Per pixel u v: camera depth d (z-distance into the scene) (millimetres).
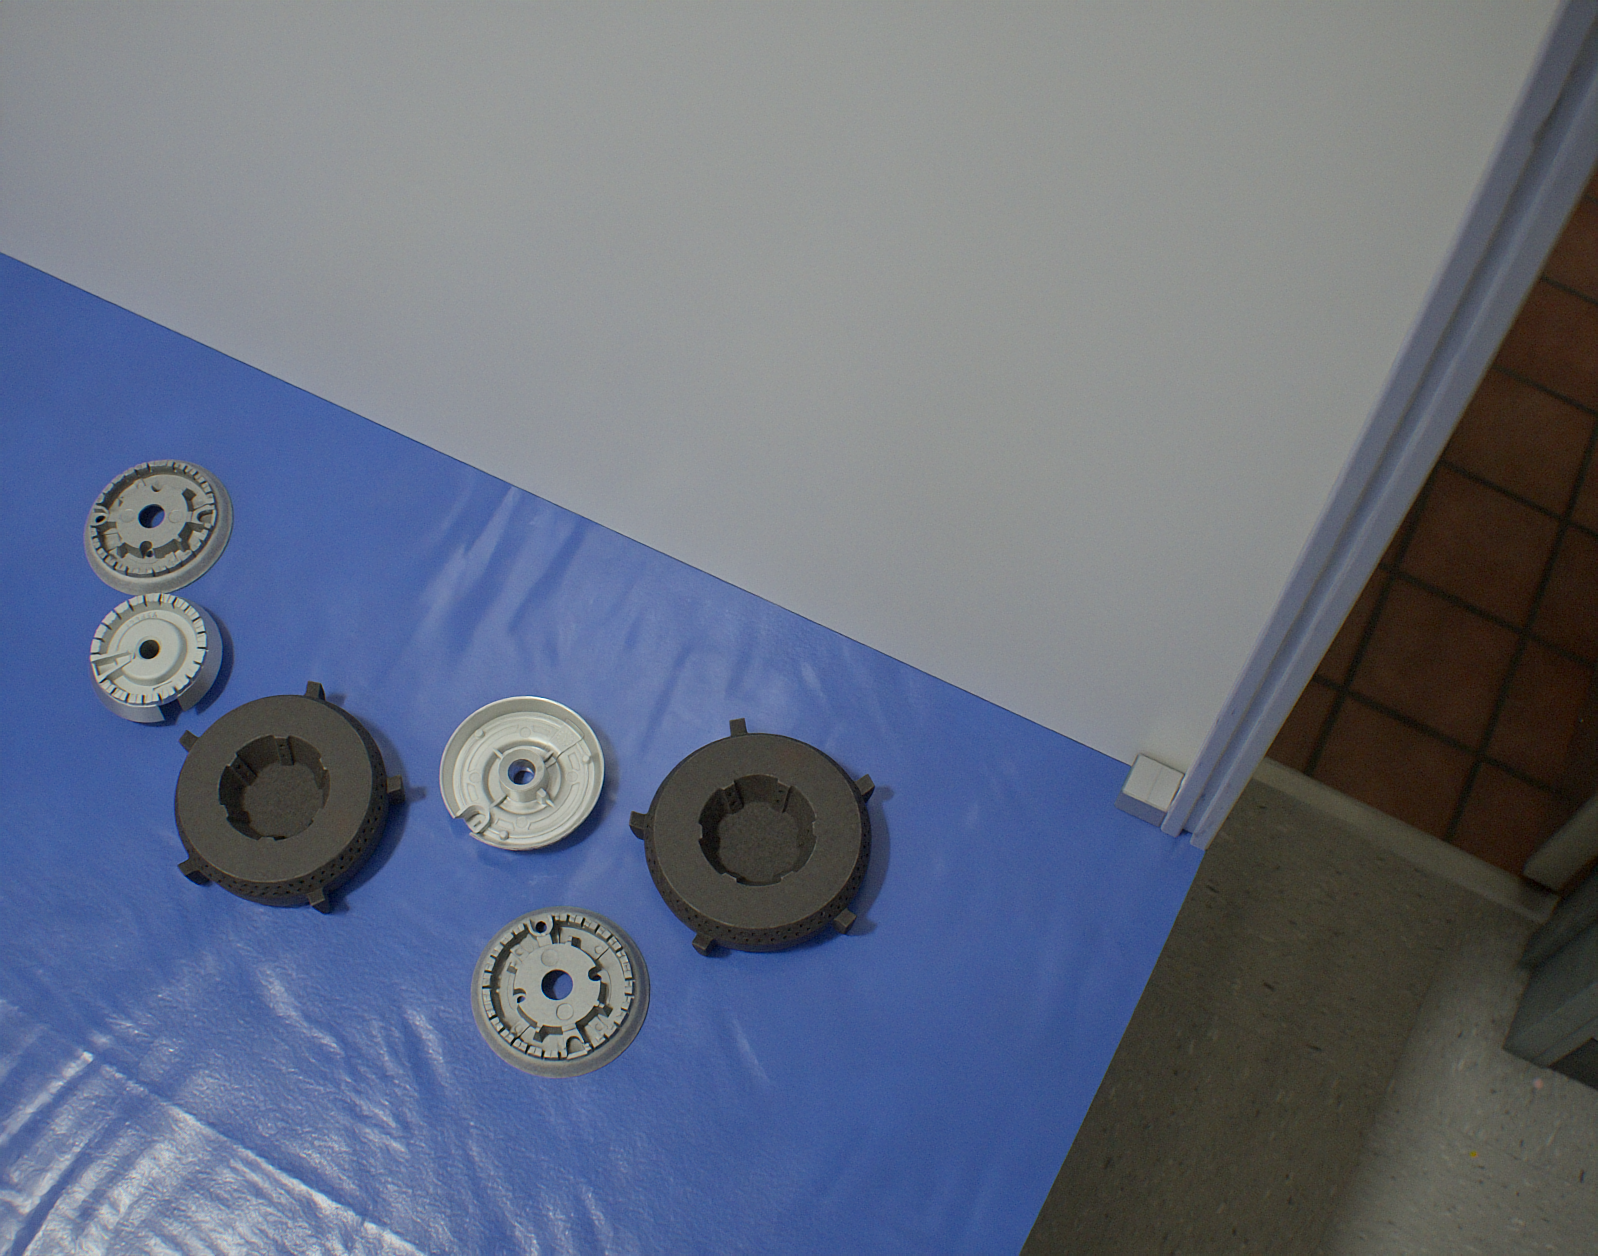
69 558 1170
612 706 1121
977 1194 990
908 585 1046
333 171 964
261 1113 1011
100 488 1193
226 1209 986
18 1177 992
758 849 1064
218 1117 1010
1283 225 665
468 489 1189
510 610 1151
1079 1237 1698
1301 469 782
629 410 1031
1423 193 616
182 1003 1039
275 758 1087
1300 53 592
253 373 1232
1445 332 625
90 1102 1013
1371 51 576
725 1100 1015
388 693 1126
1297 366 727
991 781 1098
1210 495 831
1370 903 1841
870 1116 1010
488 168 891
